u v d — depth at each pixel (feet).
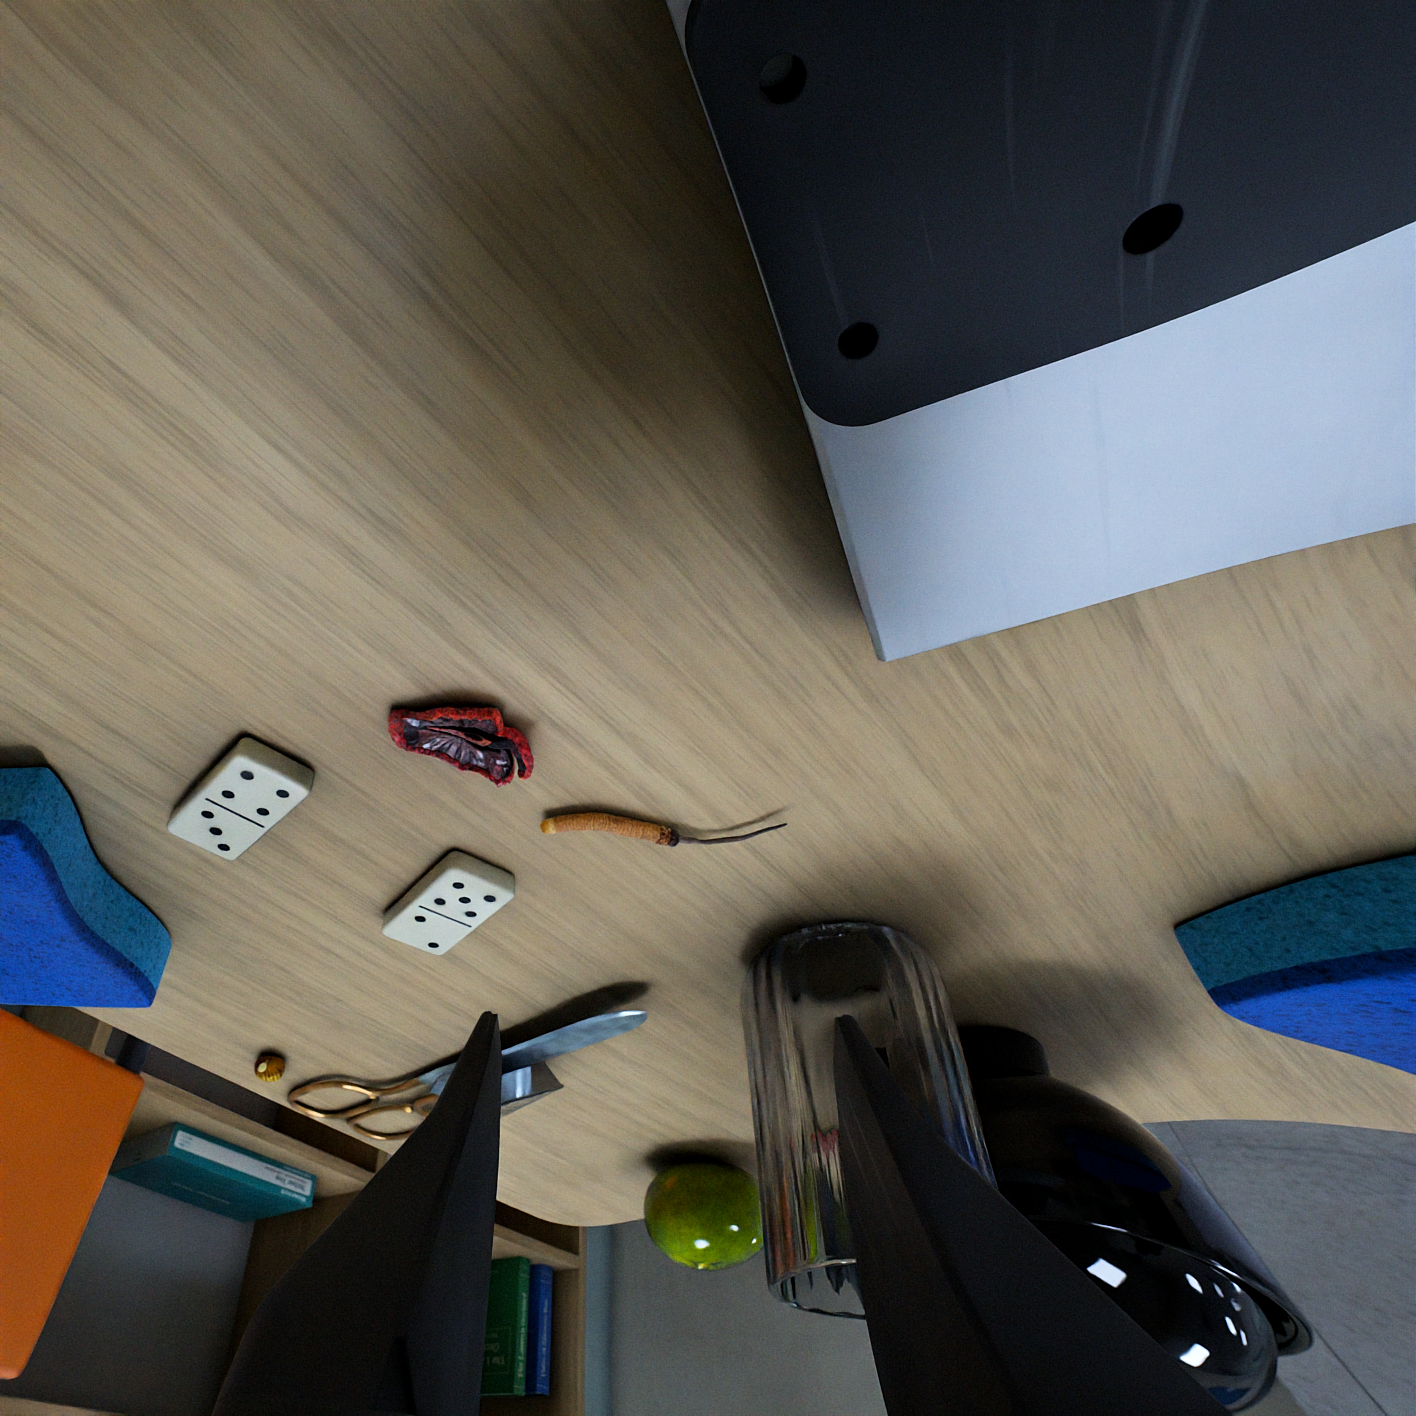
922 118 0.390
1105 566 0.576
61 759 0.899
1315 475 0.523
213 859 0.995
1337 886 0.832
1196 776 0.775
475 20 0.453
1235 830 0.818
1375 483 0.526
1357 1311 3.713
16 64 0.483
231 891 1.036
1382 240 0.448
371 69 0.473
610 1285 6.787
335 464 0.643
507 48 0.460
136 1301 4.323
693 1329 6.175
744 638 0.717
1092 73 0.377
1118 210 0.408
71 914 0.952
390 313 0.565
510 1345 4.861
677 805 0.862
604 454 0.618
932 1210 0.400
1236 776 0.771
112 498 0.680
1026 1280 0.366
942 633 0.627
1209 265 0.422
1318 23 0.374
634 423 0.601
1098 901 0.910
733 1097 1.292
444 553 0.686
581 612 0.713
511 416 0.605
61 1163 2.184
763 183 0.416
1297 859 0.838
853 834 0.868
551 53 0.460
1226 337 0.473
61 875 0.922
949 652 0.707
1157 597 0.652
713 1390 5.857
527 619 0.723
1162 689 0.711
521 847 0.930
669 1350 6.199
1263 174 0.400
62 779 0.921
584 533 0.663
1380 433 0.507
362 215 0.527
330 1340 0.369
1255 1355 0.900
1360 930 0.813
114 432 0.641
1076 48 0.372
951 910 0.940
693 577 0.681
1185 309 0.434
